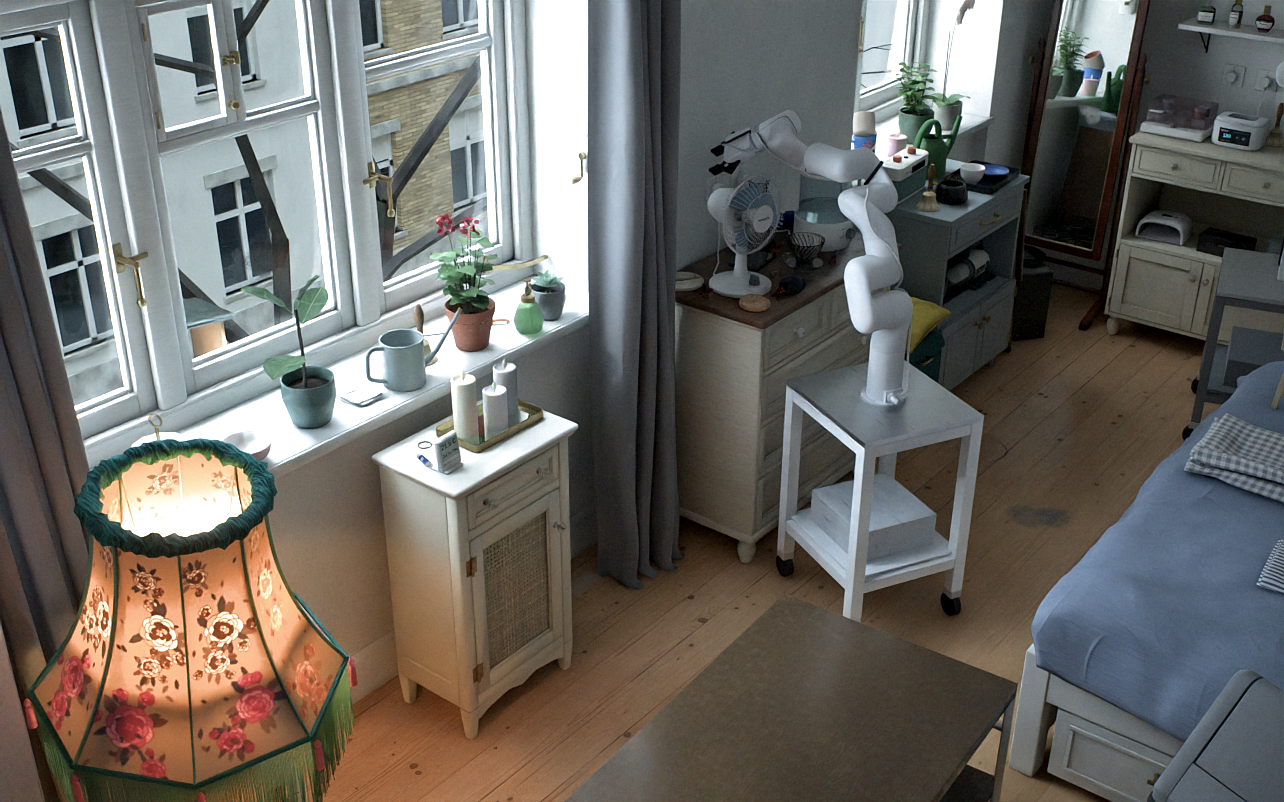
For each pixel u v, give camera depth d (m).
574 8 3.817
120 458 2.363
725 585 4.284
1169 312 5.701
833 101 4.774
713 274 4.247
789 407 4.058
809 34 4.534
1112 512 4.665
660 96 3.722
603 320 3.956
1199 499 3.686
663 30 3.672
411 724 3.717
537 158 4.105
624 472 4.109
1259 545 3.445
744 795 2.862
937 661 3.250
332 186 3.598
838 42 4.689
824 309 4.252
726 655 3.266
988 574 4.343
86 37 2.958
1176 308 5.677
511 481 3.485
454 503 3.330
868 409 3.882
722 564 4.384
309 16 3.397
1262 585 3.284
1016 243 5.401
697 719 3.068
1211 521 3.577
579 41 3.848
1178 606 3.215
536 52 3.960
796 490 4.187
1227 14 5.556
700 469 4.337
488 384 3.874
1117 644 3.234
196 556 2.243
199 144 3.267
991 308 5.331
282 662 2.422
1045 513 4.656
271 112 3.389
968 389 5.451
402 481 3.429
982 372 5.583
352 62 3.499
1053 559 4.418
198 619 2.291
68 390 2.599
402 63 3.669
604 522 4.245
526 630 3.724
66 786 2.433
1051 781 3.539
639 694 3.830
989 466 4.928
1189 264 5.572
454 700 3.634
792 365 4.196
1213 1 5.571
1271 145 5.422
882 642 3.312
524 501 3.538
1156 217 5.681
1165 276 5.658
